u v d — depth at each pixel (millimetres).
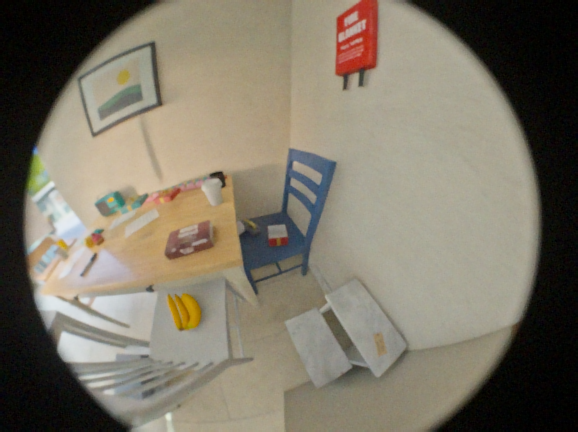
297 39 343
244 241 780
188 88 434
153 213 508
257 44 366
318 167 545
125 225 431
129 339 266
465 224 140
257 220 943
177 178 767
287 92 654
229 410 280
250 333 699
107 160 407
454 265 168
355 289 488
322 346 475
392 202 342
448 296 172
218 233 404
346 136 435
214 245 363
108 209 486
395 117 231
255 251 721
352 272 608
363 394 182
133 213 519
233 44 330
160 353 256
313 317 601
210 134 685
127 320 534
